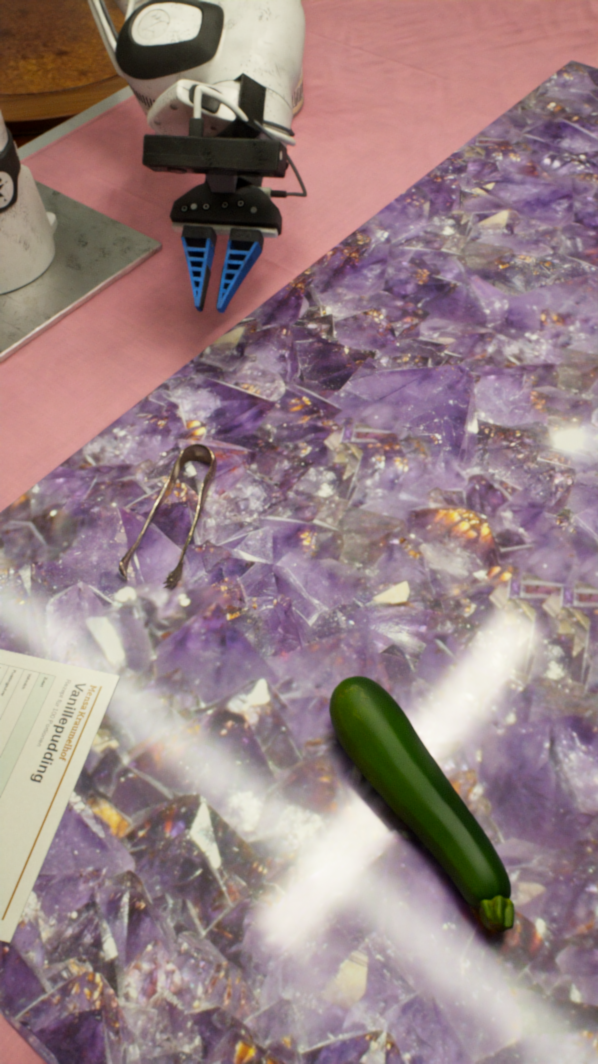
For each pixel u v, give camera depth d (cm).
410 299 101.6
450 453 87.9
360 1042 58.3
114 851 66.1
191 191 86.8
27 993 60.6
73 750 70.8
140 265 107.3
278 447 89.1
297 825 66.8
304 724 71.6
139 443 90.0
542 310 99.8
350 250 107.3
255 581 79.8
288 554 81.4
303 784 68.7
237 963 61.4
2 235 99.8
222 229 86.4
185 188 116.5
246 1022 59.2
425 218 110.6
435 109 125.9
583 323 98.3
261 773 69.3
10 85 195.2
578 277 103.0
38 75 197.4
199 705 72.9
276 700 72.9
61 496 86.3
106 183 117.8
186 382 94.9
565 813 66.7
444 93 128.4
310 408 92.1
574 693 72.4
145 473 87.7
